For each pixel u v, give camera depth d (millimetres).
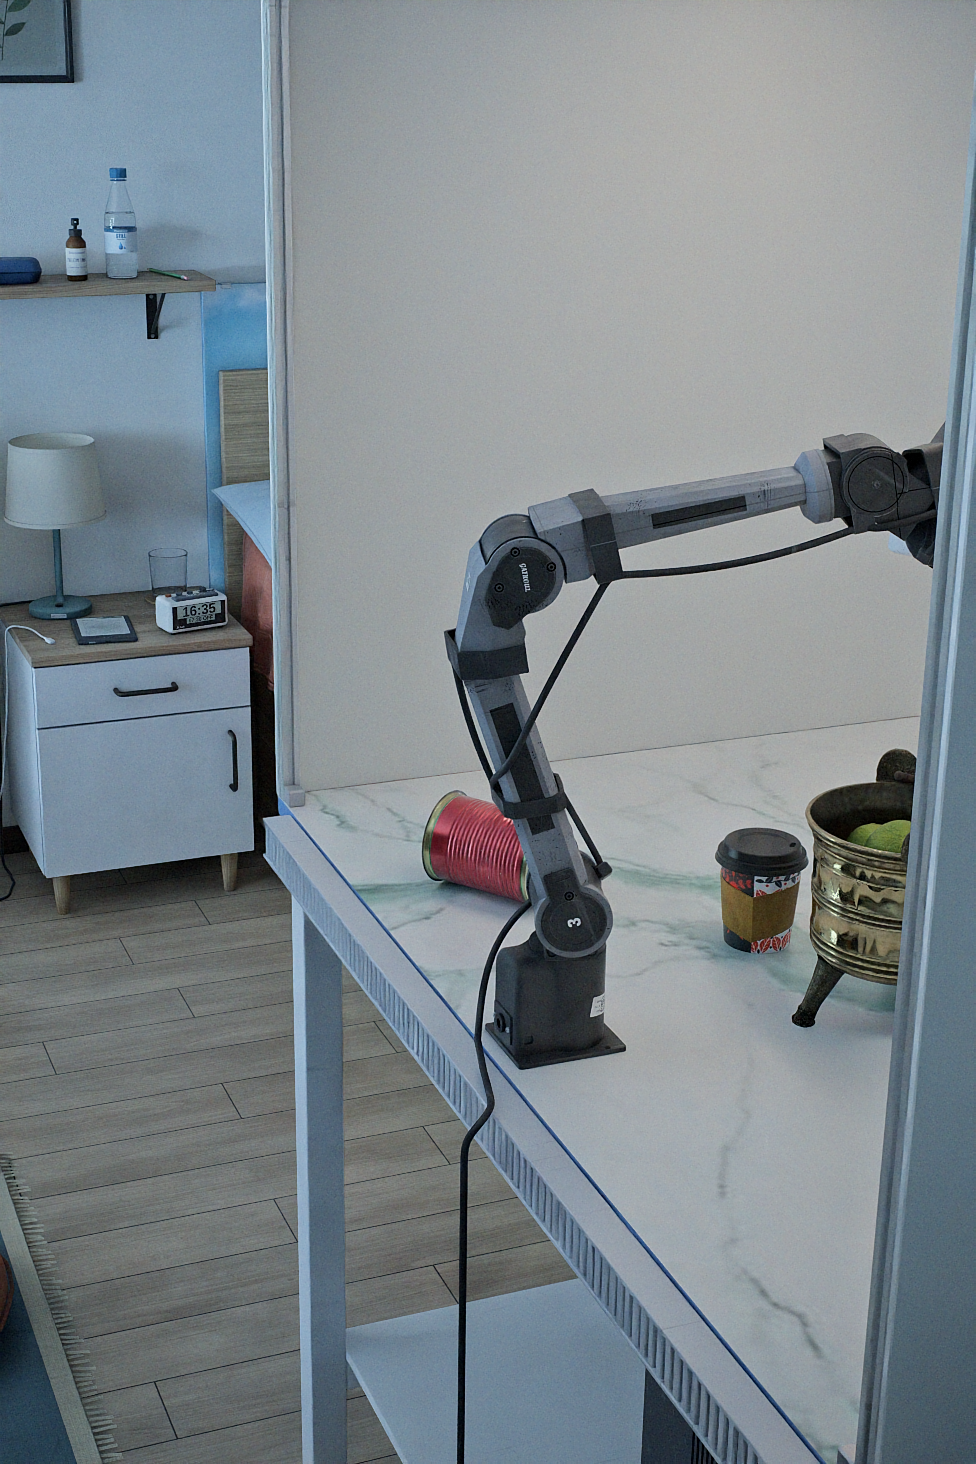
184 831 4151
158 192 4139
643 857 2107
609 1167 1549
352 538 2194
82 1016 3748
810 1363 1329
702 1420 1325
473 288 2157
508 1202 3191
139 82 4060
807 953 1901
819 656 2454
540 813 1644
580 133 2147
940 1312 1158
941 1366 1172
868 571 2442
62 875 4084
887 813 1823
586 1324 2508
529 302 2184
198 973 3919
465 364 2180
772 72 2203
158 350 4238
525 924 1952
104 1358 2812
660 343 2254
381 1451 2640
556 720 2352
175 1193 3202
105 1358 2812
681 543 2340
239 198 4202
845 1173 1546
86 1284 2972
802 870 2082
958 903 1071
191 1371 2788
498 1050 1719
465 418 2199
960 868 1064
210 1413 2706
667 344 2257
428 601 2249
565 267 2187
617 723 2382
